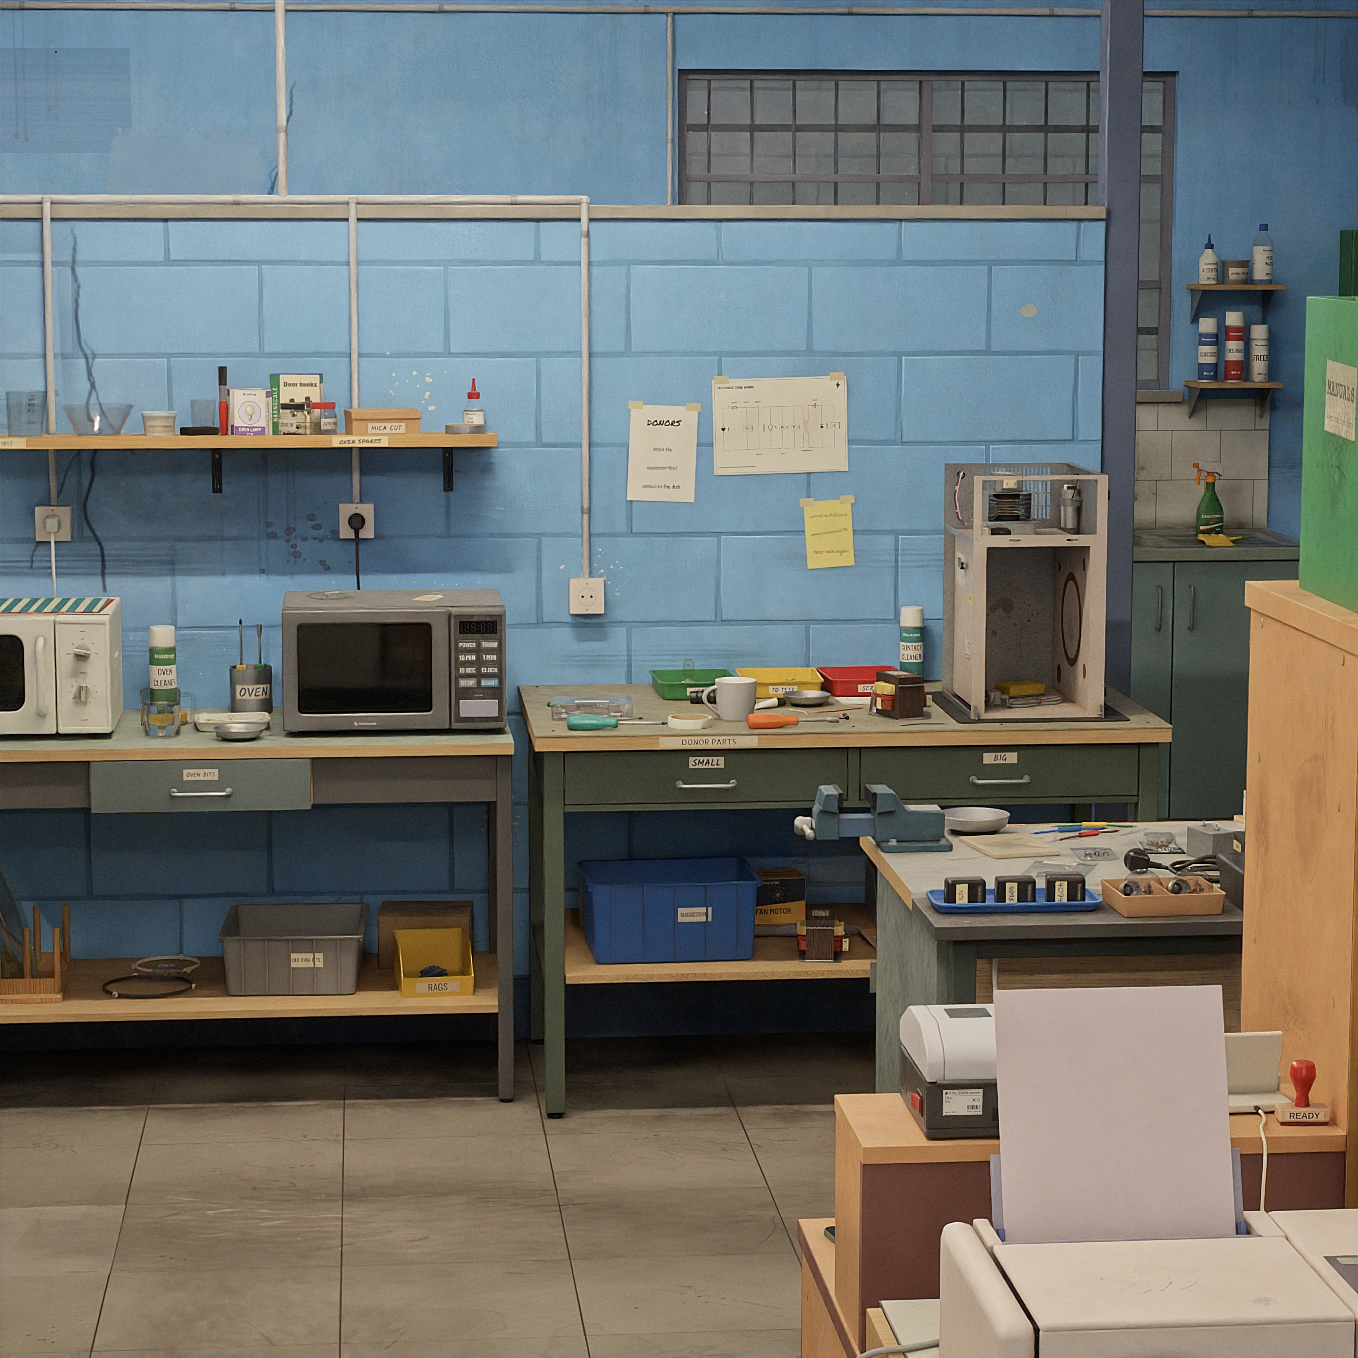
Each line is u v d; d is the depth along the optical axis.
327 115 9.669
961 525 7.127
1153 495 10.053
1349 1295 2.765
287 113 9.658
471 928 7.226
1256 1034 3.451
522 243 7.197
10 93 9.574
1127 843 5.188
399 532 7.257
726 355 7.274
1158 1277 2.810
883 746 6.741
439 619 6.832
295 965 6.929
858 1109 3.457
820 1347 3.635
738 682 6.792
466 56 9.684
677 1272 5.804
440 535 7.268
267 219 7.138
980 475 7.116
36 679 6.742
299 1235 6.012
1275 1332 2.713
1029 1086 2.979
